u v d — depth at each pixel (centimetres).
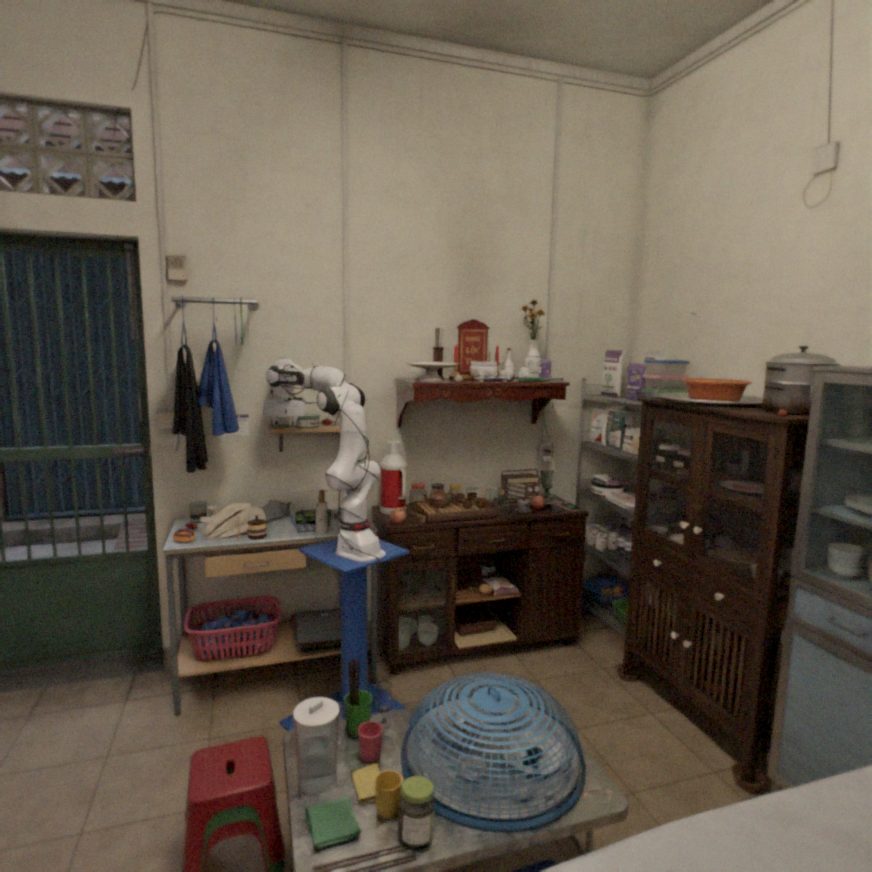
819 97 241.3
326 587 326.7
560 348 348.5
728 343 291.0
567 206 335.8
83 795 221.4
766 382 228.7
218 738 254.4
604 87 330.8
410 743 172.9
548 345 344.2
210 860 194.8
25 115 460.5
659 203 336.2
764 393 230.6
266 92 279.5
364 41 289.1
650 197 343.5
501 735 163.6
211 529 267.8
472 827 154.0
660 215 335.7
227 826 178.7
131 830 206.1
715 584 243.6
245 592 313.3
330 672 306.5
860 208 226.6
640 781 233.5
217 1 267.6
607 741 256.8
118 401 297.7
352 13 276.5
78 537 301.8
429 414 329.6
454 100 307.1
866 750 186.2
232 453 300.2
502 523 306.5
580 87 327.2
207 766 188.5
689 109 311.4
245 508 282.2
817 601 200.9
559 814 157.8
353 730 187.2
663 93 330.2
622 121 338.2
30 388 501.3
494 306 331.6
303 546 274.9
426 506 312.2
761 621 221.7
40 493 516.0
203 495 299.0
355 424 234.0
